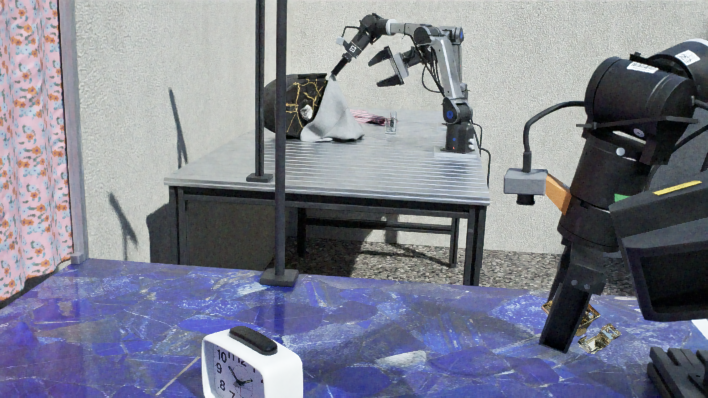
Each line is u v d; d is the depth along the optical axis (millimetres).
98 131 1684
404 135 2695
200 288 1218
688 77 567
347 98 3844
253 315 1115
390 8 3701
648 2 3537
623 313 1169
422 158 2246
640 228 257
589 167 576
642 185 573
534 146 3785
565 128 3741
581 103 623
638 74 548
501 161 3826
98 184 1702
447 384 920
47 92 1232
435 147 2377
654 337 1079
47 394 856
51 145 1256
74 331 1032
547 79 3692
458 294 1232
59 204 1293
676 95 531
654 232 218
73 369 920
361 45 2487
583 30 3610
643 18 3559
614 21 3580
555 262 3776
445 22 3685
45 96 1221
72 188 1295
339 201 1835
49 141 1247
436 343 1039
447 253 3868
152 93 1994
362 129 2595
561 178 3808
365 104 3840
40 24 1186
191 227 2397
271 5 3318
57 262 1295
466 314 1147
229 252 2878
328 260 3689
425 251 3889
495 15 3646
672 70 548
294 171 1988
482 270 3616
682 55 573
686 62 567
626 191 567
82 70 1586
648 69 549
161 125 2076
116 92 1766
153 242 2071
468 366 971
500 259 3797
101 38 1666
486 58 3704
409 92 3796
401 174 2003
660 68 556
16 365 923
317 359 977
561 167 3794
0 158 1094
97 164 1690
